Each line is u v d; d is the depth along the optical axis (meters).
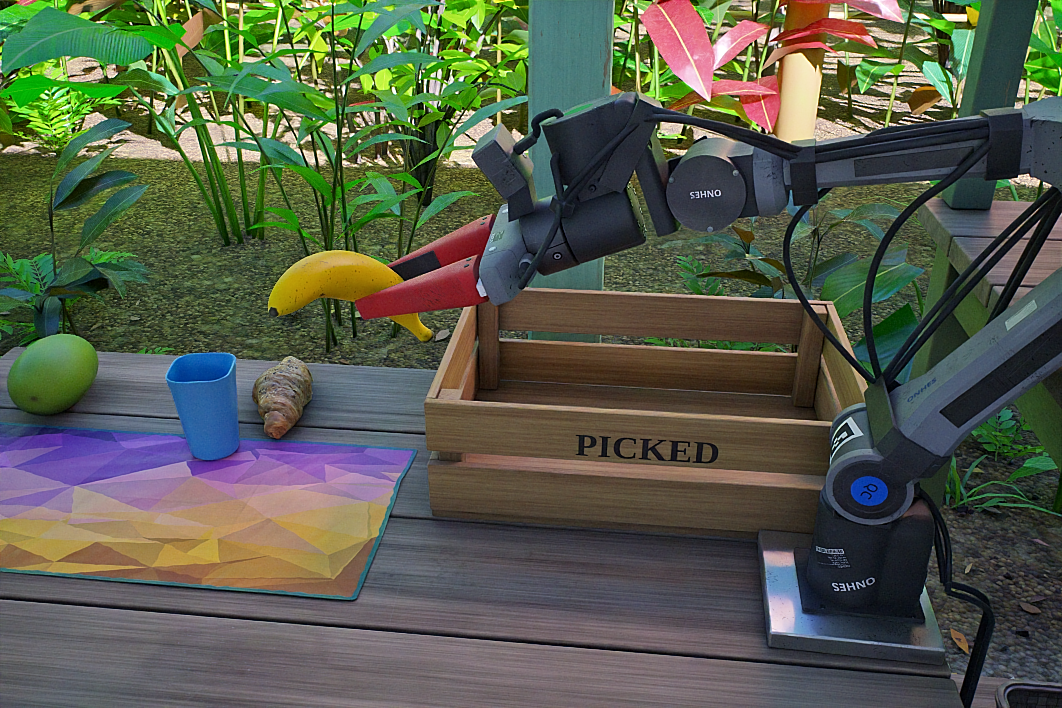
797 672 0.736
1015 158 0.595
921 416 0.685
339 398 1.114
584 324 1.084
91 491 0.946
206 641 0.766
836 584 0.767
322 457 1.001
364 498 0.937
